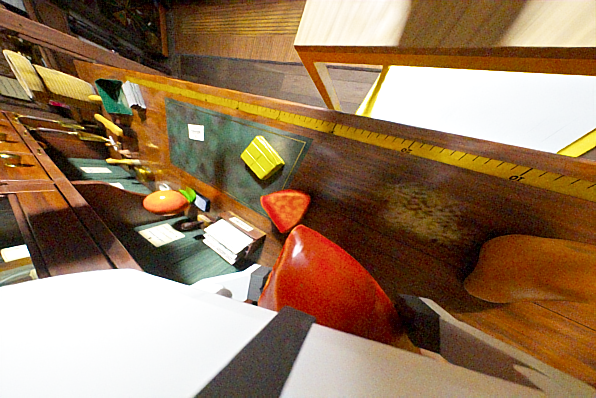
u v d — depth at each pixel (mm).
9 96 1155
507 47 154
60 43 512
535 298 113
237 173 303
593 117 393
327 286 56
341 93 844
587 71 153
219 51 1137
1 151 292
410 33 183
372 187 183
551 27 139
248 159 252
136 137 495
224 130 277
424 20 174
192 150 356
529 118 441
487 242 133
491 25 154
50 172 279
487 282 134
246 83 1124
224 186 343
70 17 984
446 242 165
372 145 167
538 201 123
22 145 336
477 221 146
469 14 158
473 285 148
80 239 179
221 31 1070
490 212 139
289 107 199
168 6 1241
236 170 301
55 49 658
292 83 957
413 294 206
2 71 1091
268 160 232
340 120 174
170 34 1341
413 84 535
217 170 334
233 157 291
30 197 213
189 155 371
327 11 214
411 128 146
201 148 334
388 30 191
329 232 240
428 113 543
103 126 639
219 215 338
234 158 291
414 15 177
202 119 297
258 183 282
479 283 142
